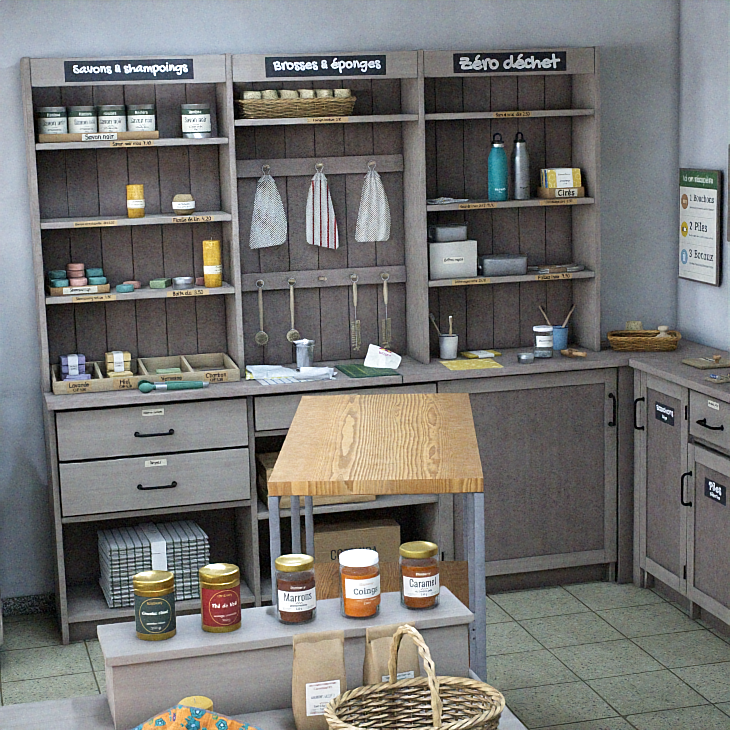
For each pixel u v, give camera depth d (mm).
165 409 5200
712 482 5086
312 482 3471
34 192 5121
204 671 2677
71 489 5159
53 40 5302
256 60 5249
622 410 5638
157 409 5192
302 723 2609
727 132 5604
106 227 5421
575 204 5845
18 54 5279
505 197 5607
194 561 5388
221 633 2722
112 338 5491
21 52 5281
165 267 5500
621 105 5900
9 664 5093
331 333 5705
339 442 3859
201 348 5584
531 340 5924
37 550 5579
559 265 5799
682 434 5263
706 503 5140
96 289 5283
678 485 5337
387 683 2576
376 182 5589
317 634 2609
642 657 4995
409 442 3836
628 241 6001
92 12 5322
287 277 5607
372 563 2763
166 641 2689
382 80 5600
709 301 5834
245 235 5559
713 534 5107
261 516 5374
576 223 5849
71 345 5457
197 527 5513
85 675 4974
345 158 5592
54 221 5204
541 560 5670
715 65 5655
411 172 5569
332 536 5503
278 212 5511
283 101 5313
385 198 5676
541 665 4949
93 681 4920
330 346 5713
